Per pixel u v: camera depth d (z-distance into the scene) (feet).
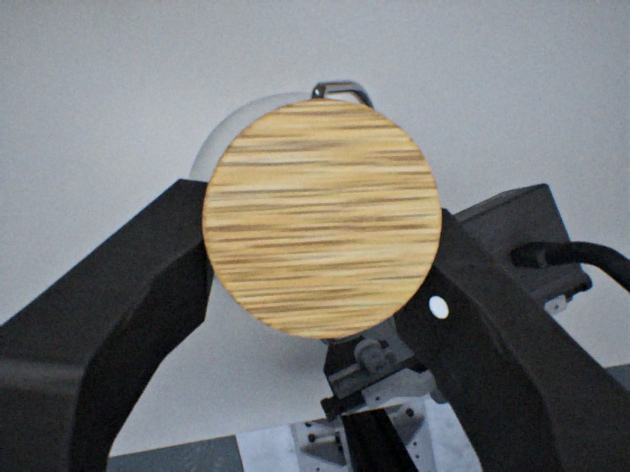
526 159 1.187
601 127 1.200
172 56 1.052
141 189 1.082
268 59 1.078
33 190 1.054
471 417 0.293
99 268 0.252
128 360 0.252
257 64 1.077
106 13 1.024
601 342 1.284
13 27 1.005
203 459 3.738
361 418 1.923
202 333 1.145
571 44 1.162
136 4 1.029
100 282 0.245
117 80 1.045
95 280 0.246
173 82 1.060
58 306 0.229
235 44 1.065
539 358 0.252
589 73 1.177
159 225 0.288
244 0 1.055
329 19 1.083
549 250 0.530
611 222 1.240
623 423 0.227
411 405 2.140
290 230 0.279
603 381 0.246
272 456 2.146
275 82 1.087
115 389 0.246
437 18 1.113
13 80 1.019
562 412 0.227
